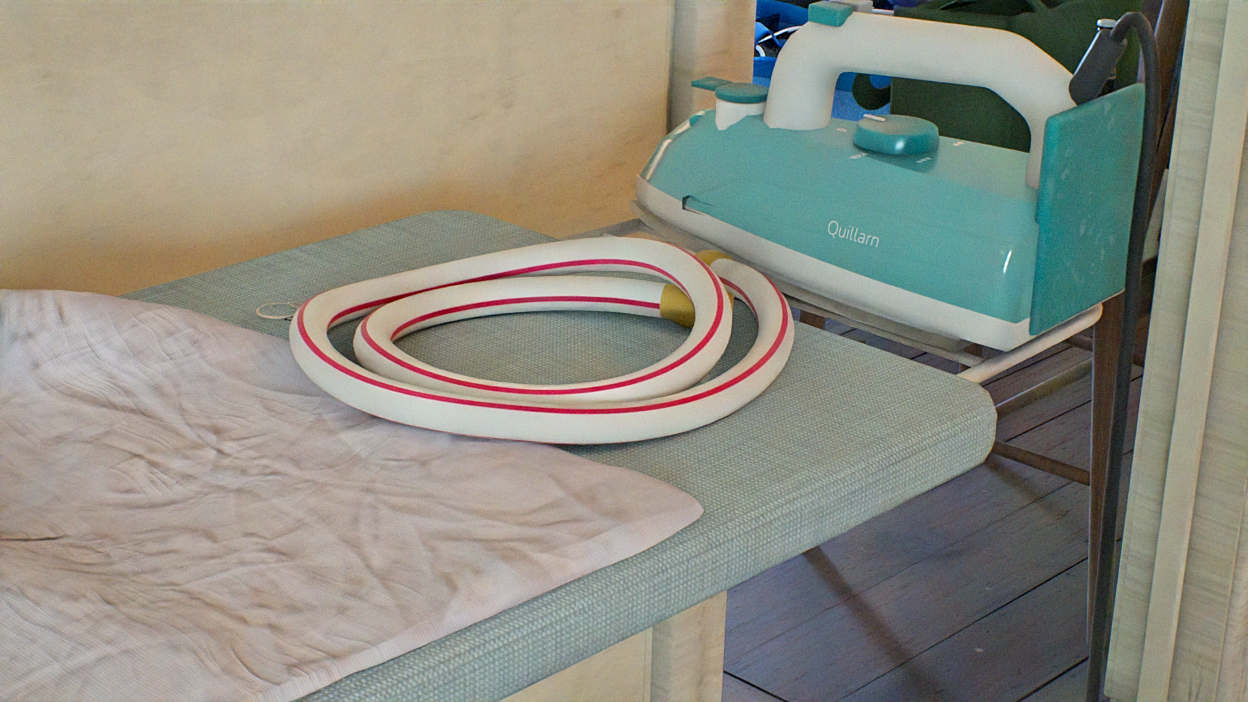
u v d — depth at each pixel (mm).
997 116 2446
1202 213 2147
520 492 793
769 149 1070
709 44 1376
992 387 3238
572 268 993
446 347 944
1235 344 2172
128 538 757
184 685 653
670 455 844
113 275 1115
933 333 996
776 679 2420
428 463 819
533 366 926
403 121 1232
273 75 1155
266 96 1155
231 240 1165
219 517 770
